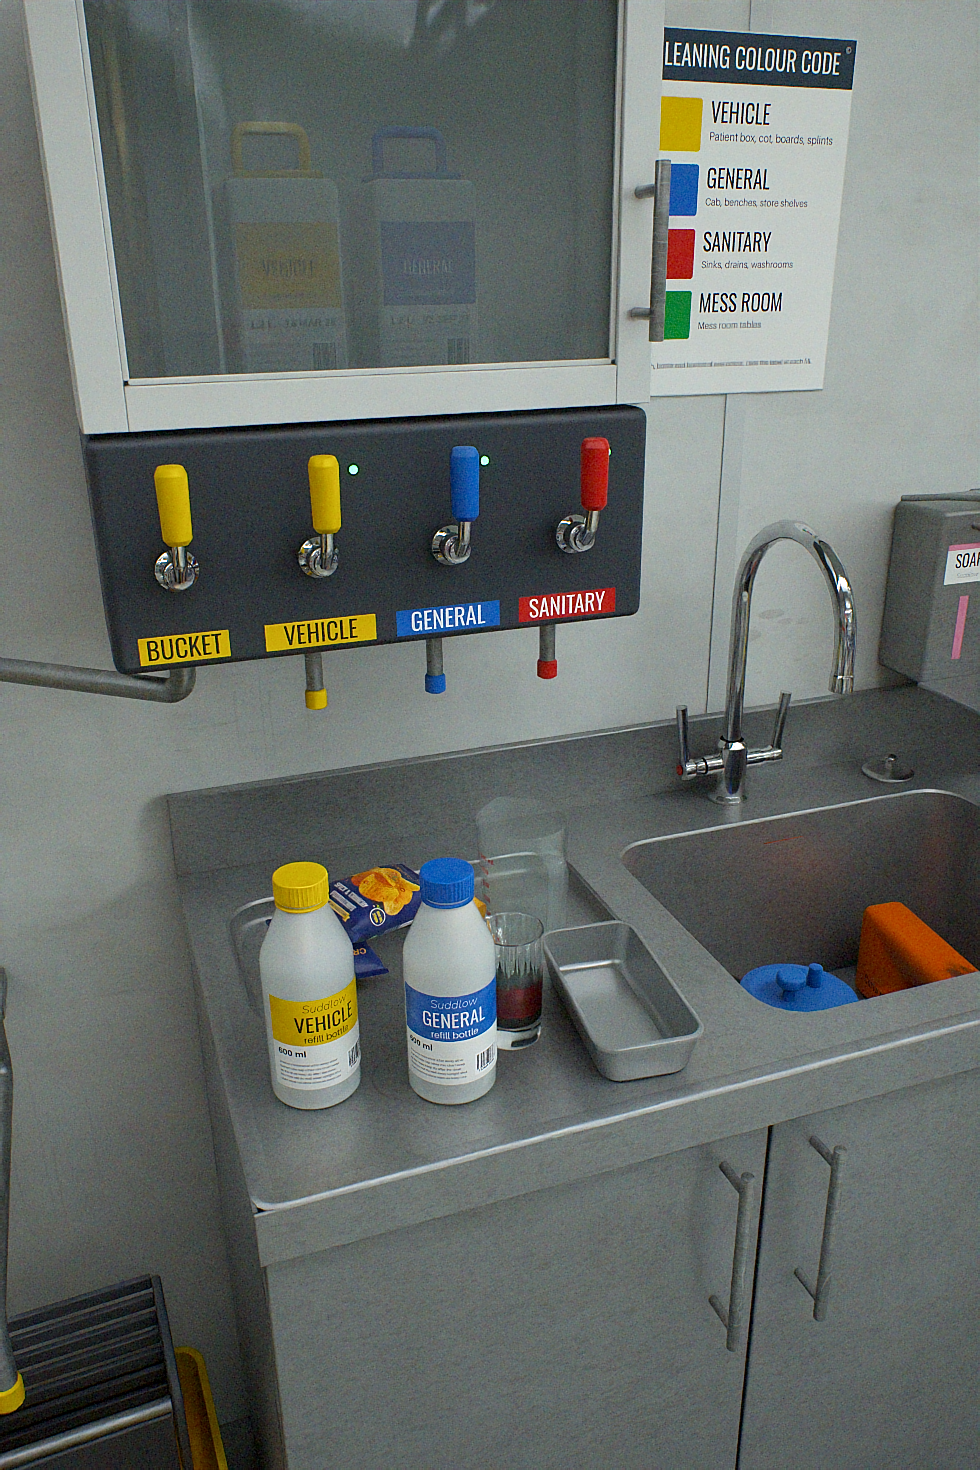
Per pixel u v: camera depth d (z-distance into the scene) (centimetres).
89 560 118.8
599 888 128.4
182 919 133.0
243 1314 133.4
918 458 148.8
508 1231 97.0
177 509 81.9
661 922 121.6
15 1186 141.4
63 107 76.4
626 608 103.9
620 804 148.3
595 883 129.4
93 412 83.4
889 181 134.1
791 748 156.1
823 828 147.6
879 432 145.5
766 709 152.4
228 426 87.0
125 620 89.3
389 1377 98.3
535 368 93.5
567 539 96.8
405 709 136.7
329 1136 92.2
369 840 139.1
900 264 138.3
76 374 82.2
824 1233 105.3
